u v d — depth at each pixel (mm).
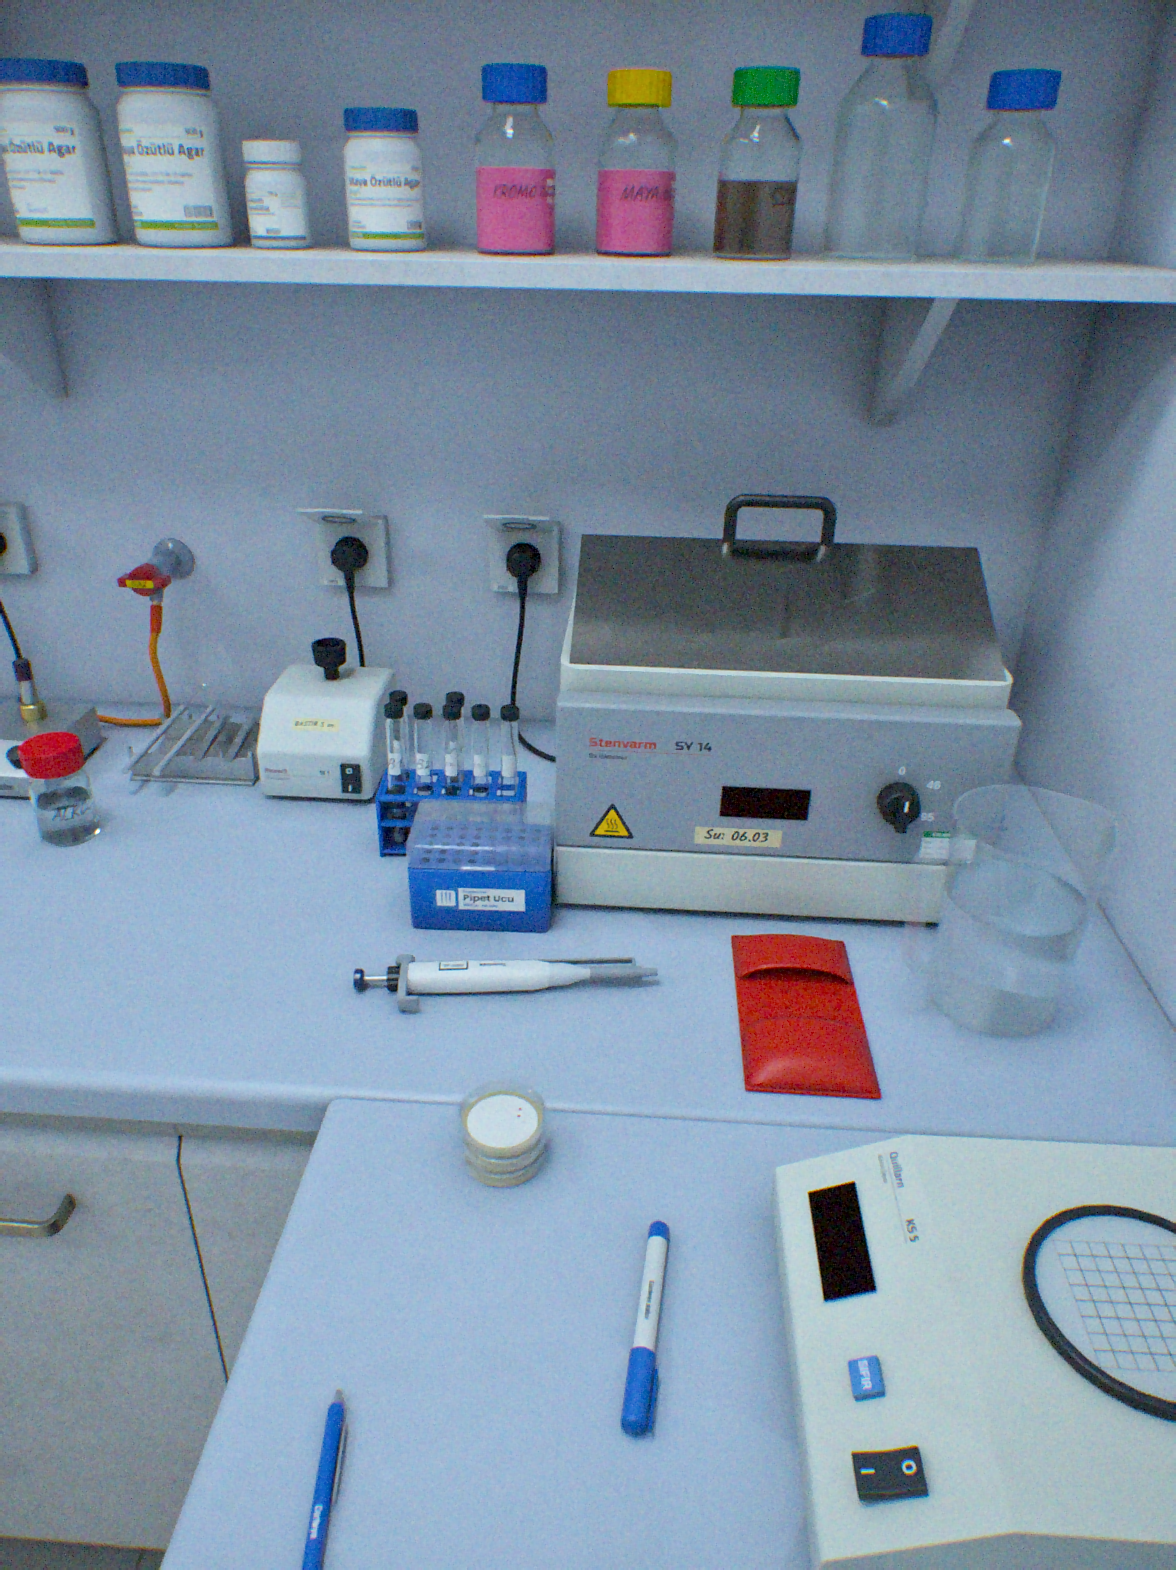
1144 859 940
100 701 1388
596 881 982
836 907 978
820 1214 653
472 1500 553
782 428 1176
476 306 1139
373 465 1226
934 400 1152
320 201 1102
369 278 902
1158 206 971
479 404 1186
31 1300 993
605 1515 547
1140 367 992
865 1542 498
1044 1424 519
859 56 1013
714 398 1166
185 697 1383
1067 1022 878
